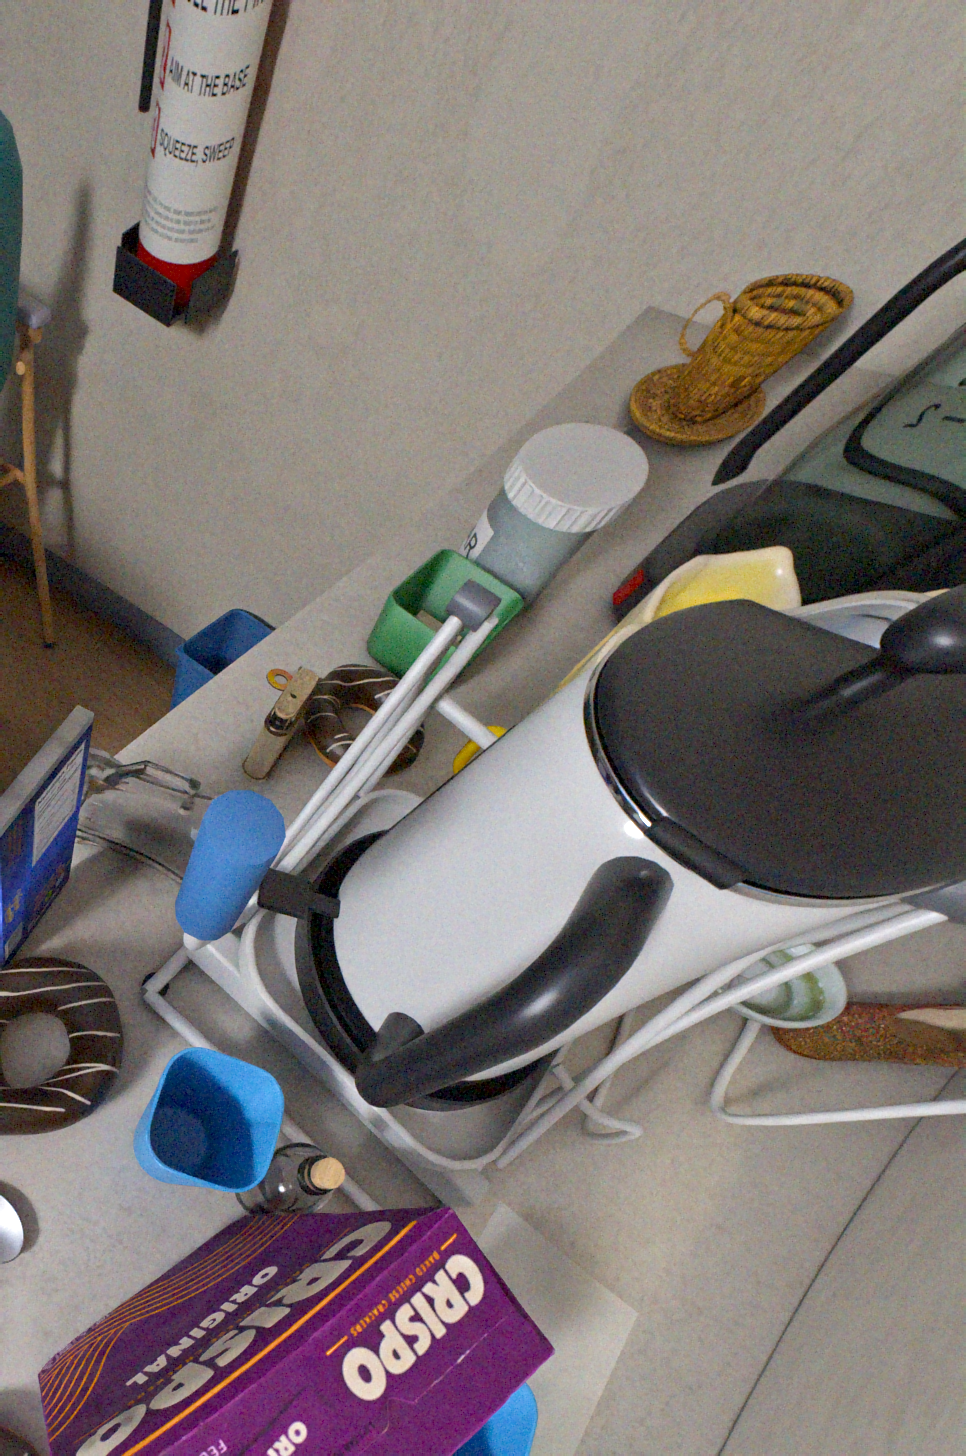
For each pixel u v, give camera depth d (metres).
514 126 0.707
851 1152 0.427
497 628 0.520
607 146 0.682
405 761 0.477
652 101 0.662
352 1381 0.186
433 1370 0.186
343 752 0.472
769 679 0.190
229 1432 0.182
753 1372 0.383
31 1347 0.381
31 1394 0.374
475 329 0.784
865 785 0.179
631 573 0.565
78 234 1.022
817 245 0.650
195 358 1.012
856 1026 0.430
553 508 0.475
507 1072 0.335
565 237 0.716
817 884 0.176
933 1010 0.444
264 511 1.122
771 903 0.184
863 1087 0.442
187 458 1.148
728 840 0.178
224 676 0.528
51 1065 0.430
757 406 0.643
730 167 0.655
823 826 0.176
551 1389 0.376
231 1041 0.438
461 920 0.269
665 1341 0.387
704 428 0.641
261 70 0.802
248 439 1.044
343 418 0.926
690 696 0.189
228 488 1.137
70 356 1.160
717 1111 0.418
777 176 0.646
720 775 0.181
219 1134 0.399
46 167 1.005
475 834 0.253
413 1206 0.409
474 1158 0.356
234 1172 0.351
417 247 0.780
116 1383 0.270
